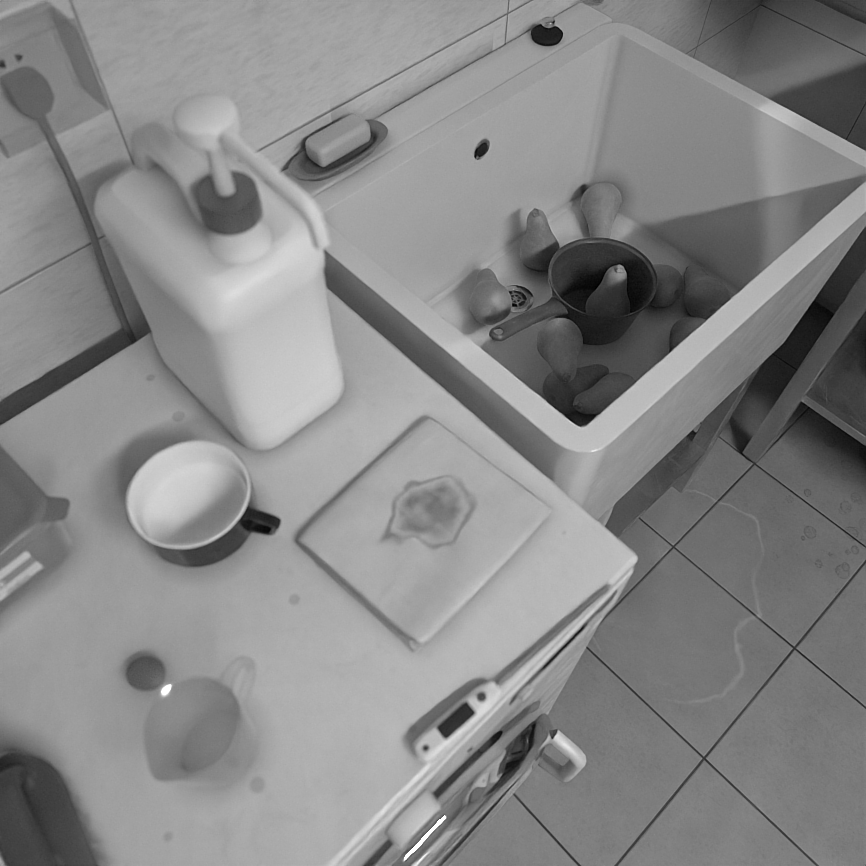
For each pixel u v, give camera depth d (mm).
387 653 690
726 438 1816
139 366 854
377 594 708
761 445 1715
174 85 831
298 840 612
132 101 809
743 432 1825
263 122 946
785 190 1125
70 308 919
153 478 734
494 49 1162
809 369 1490
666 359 852
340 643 694
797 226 1143
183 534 734
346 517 747
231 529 689
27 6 645
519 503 757
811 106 1741
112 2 732
